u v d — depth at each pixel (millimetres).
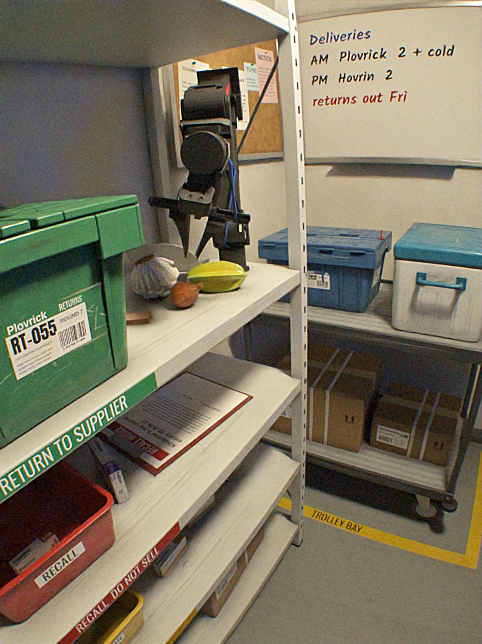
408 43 1198
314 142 1555
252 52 1266
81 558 519
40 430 413
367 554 1230
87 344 460
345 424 1394
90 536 525
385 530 1312
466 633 886
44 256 364
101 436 840
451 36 1107
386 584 1109
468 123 1211
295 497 1196
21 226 339
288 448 1469
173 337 614
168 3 487
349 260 1184
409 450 1349
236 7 532
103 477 707
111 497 556
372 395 1475
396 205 1491
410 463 1333
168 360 550
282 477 1074
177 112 1023
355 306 1260
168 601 744
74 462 769
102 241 423
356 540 1291
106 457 674
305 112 1521
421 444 1312
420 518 1335
